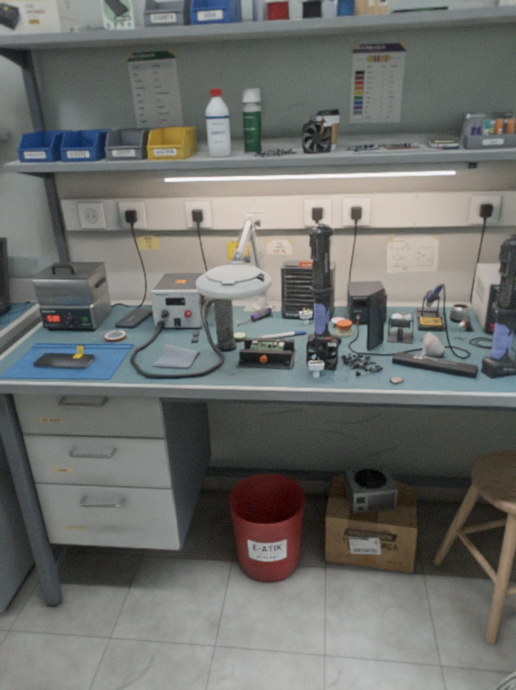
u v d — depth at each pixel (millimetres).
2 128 1858
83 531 1750
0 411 1561
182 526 1770
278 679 1621
